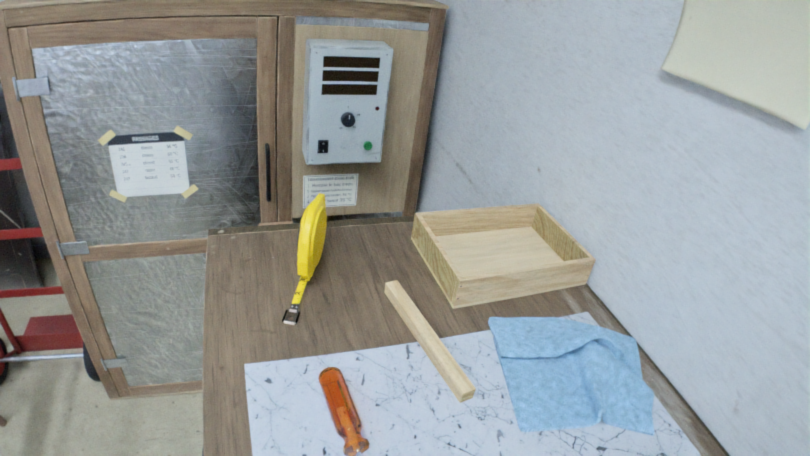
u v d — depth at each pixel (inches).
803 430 15.10
